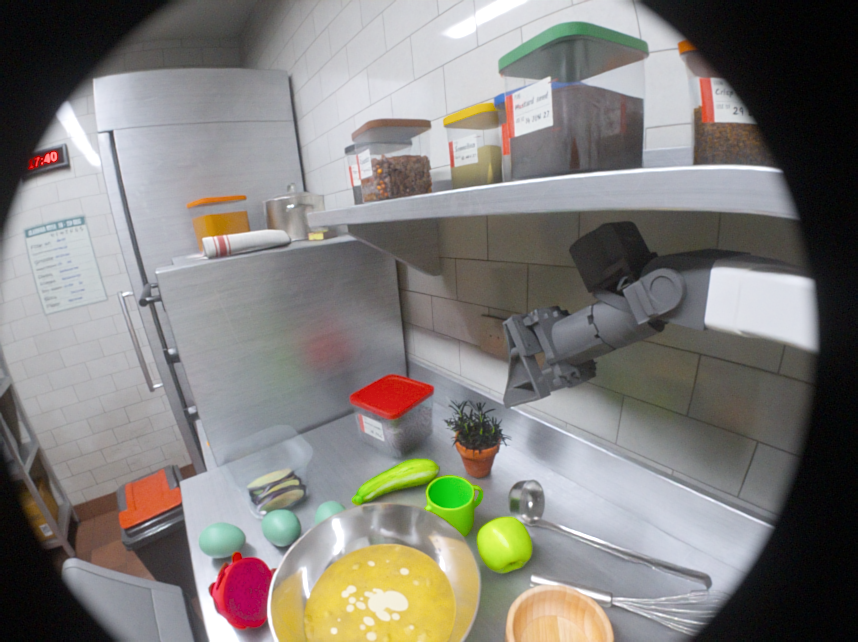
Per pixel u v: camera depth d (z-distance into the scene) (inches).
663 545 19.86
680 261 10.56
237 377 31.81
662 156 16.33
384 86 33.56
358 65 35.99
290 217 42.83
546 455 27.93
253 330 31.67
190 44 62.31
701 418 18.64
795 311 7.79
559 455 26.81
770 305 8.45
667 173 8.81
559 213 22.85
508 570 19.47
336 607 17.13
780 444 15.14
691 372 18.60
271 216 43.34
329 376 37.05
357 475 29.55
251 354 32.06
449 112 27.94
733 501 17.76
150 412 75.42
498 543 19.19
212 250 30.27
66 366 64.13
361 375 39.24
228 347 30.79
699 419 18.75
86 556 60.92
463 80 25.80
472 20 23.32
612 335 14.05
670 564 17.26
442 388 37.54
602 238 13.94
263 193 51.93
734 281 9.14
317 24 40.30
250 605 17.61
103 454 71.28
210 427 31.41
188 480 30.38
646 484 21.26
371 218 22.02
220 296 29.47
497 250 28.05
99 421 69.69
